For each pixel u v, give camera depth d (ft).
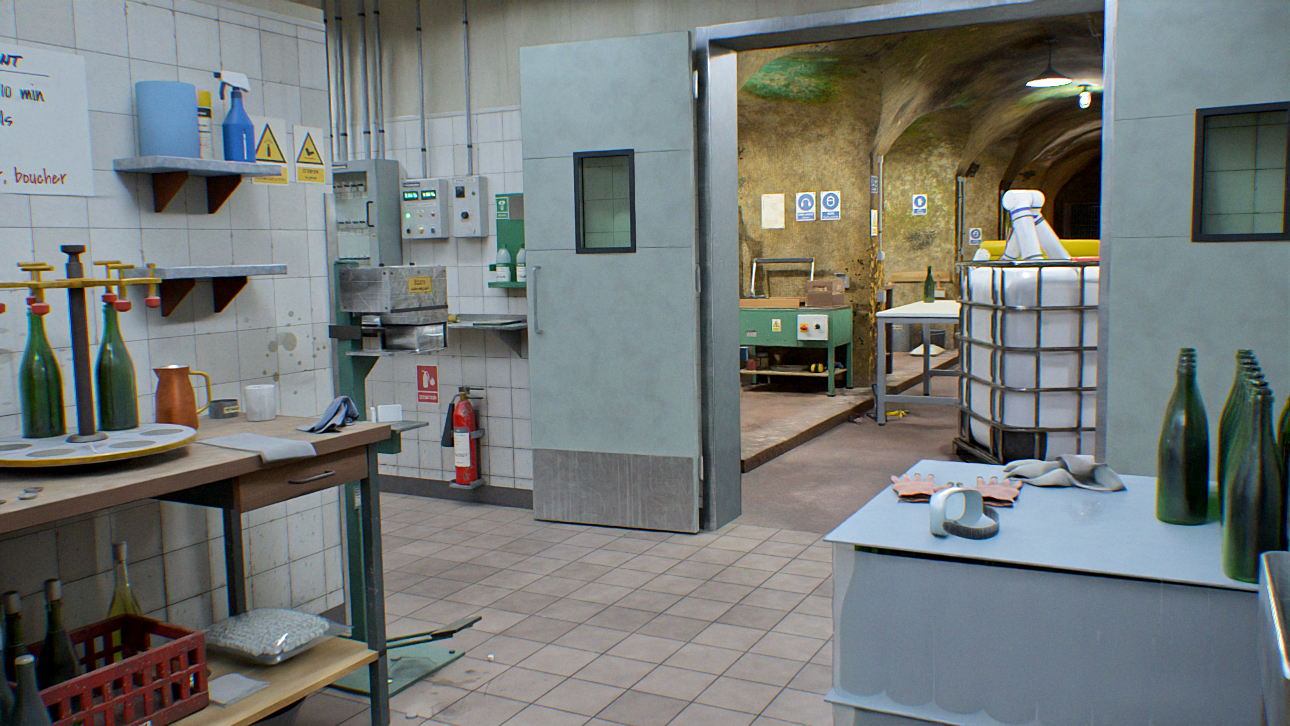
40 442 7.726
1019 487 7.369
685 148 15.007
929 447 21.962
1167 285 12.264
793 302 28.170
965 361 20.383
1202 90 11.876
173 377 8.943
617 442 15.875
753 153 30.112
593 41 15.359
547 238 15.961
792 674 10.446
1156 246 12.289
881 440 22.850
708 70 15.117
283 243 10.945
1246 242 11.779
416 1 17.298
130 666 7.623
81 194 8.946
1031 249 23.261
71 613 8.984
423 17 17.421
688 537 15.477
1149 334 12.421
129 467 7.529
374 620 9.322
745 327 28.600
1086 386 17.858
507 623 12.043
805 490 18.314
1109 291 12.756
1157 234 12.271
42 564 8.744
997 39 27.487
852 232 29.079
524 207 16.051
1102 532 6.311
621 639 11.481
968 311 19.978
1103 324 13.015
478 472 17.787
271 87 10.743
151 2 9.492
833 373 27.603
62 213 8.808
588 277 15.774
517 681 10.410
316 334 11.393
